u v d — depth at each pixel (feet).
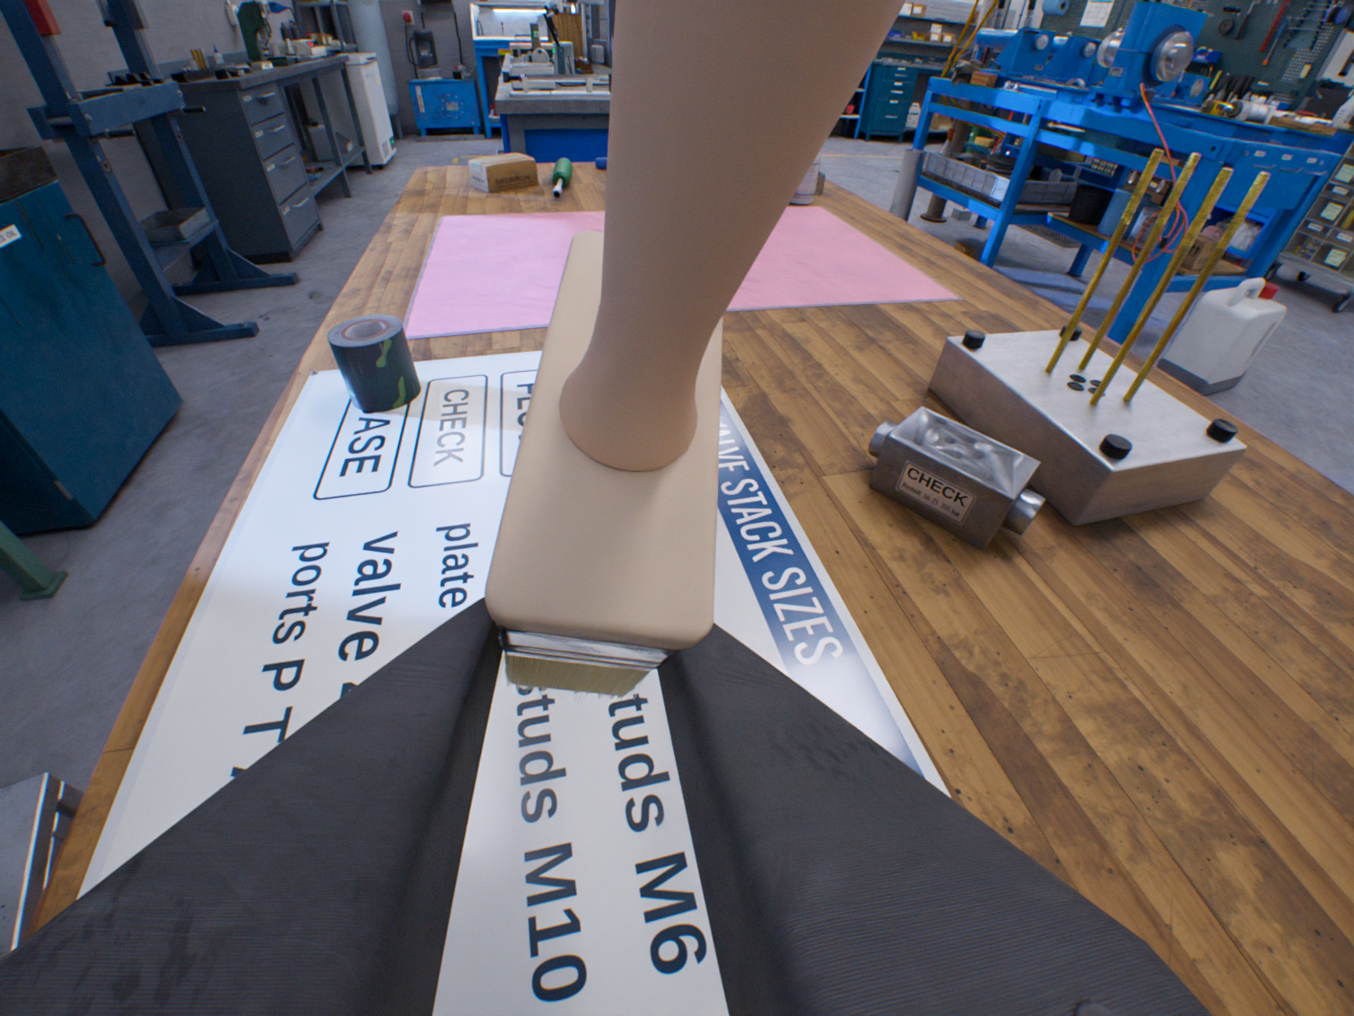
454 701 0.274
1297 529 1.050
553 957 0.509
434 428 1.161
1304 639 0.838
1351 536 1.039
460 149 17.739
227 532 0.916
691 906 0.550
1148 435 1.022
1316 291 11.617
